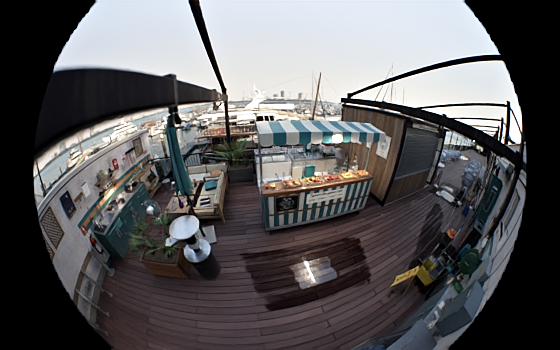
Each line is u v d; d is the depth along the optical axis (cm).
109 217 186.2
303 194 282.2
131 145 323.3
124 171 286.0
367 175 313.2
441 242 200.8
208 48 178.2
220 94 308.4
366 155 443.1
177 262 177.0
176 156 203.5
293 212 295.1
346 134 244.2
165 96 75.1
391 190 360.5
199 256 183.1
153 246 178.8
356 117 465.0
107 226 152.6
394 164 332.7
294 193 275.0
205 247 200.4
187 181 226.5
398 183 358.2
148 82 52.6
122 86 33.0
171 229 157.7
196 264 179.4
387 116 333.4
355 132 247.1
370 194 434.4
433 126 294.9
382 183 381.4
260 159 263.0
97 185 161.0
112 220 171.9
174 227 158.5
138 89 45.3
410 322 70.3
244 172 505.1
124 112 39.0
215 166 500.7
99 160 181.1
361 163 471.5
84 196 118.9
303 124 259.0
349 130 253.1
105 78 21.2
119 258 164.6
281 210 285.3
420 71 199.8
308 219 316.4
